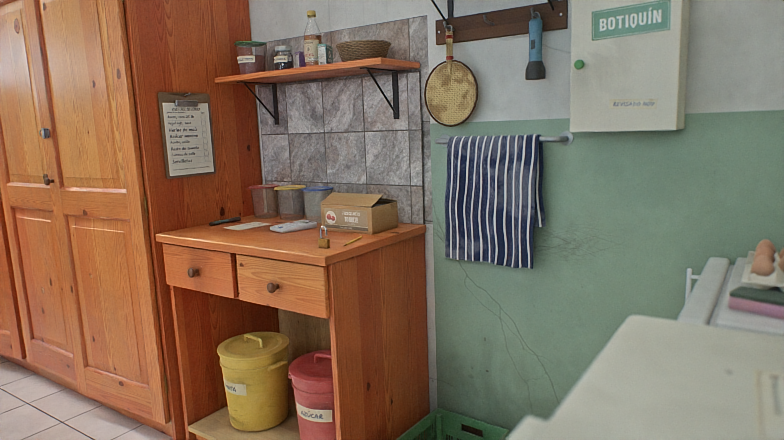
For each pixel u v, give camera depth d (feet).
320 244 5.559
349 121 7.043
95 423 7.926
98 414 8.180
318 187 7.263
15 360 10.111
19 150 8.300
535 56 5.414
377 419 6.124
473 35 5.914
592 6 4.854
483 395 6.619
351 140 7.073
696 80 4.875
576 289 5.777
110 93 6.682
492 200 5.801
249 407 6.892
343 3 6.869
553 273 5.890
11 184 8.627
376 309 5.976
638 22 4.670
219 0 7.356
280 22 7.501
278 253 5.541
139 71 6.512
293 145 7.656
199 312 7.216
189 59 7.045
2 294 9.451
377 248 5.880
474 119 6.124
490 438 6.473
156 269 6.871
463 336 6.647
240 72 7.273
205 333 7.313
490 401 6.577
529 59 5.463
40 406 8.492
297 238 6.106
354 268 5.616
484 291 6.391
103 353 7.666
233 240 6.131
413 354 6.661
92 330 7.716
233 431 7.015
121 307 7.262
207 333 7.340
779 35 4.499
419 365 6.793
